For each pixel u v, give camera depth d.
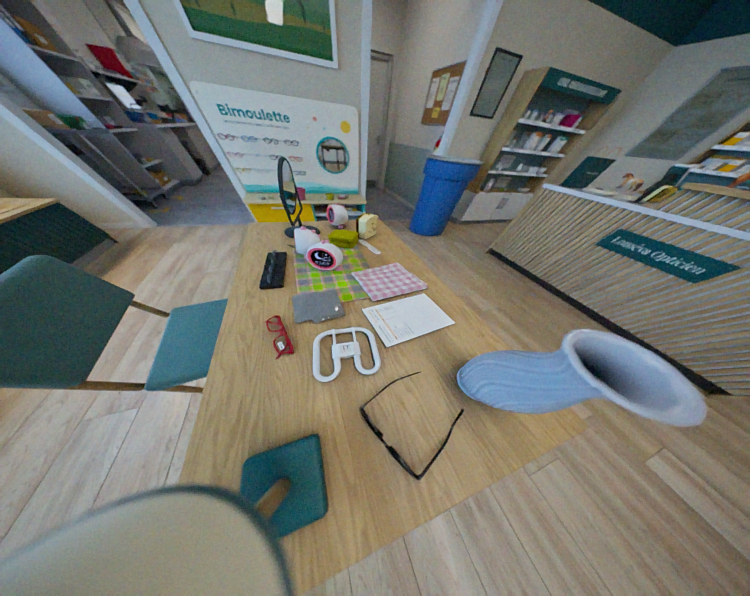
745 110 1.590
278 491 0.191
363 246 0.712
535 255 1.724
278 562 0.074
